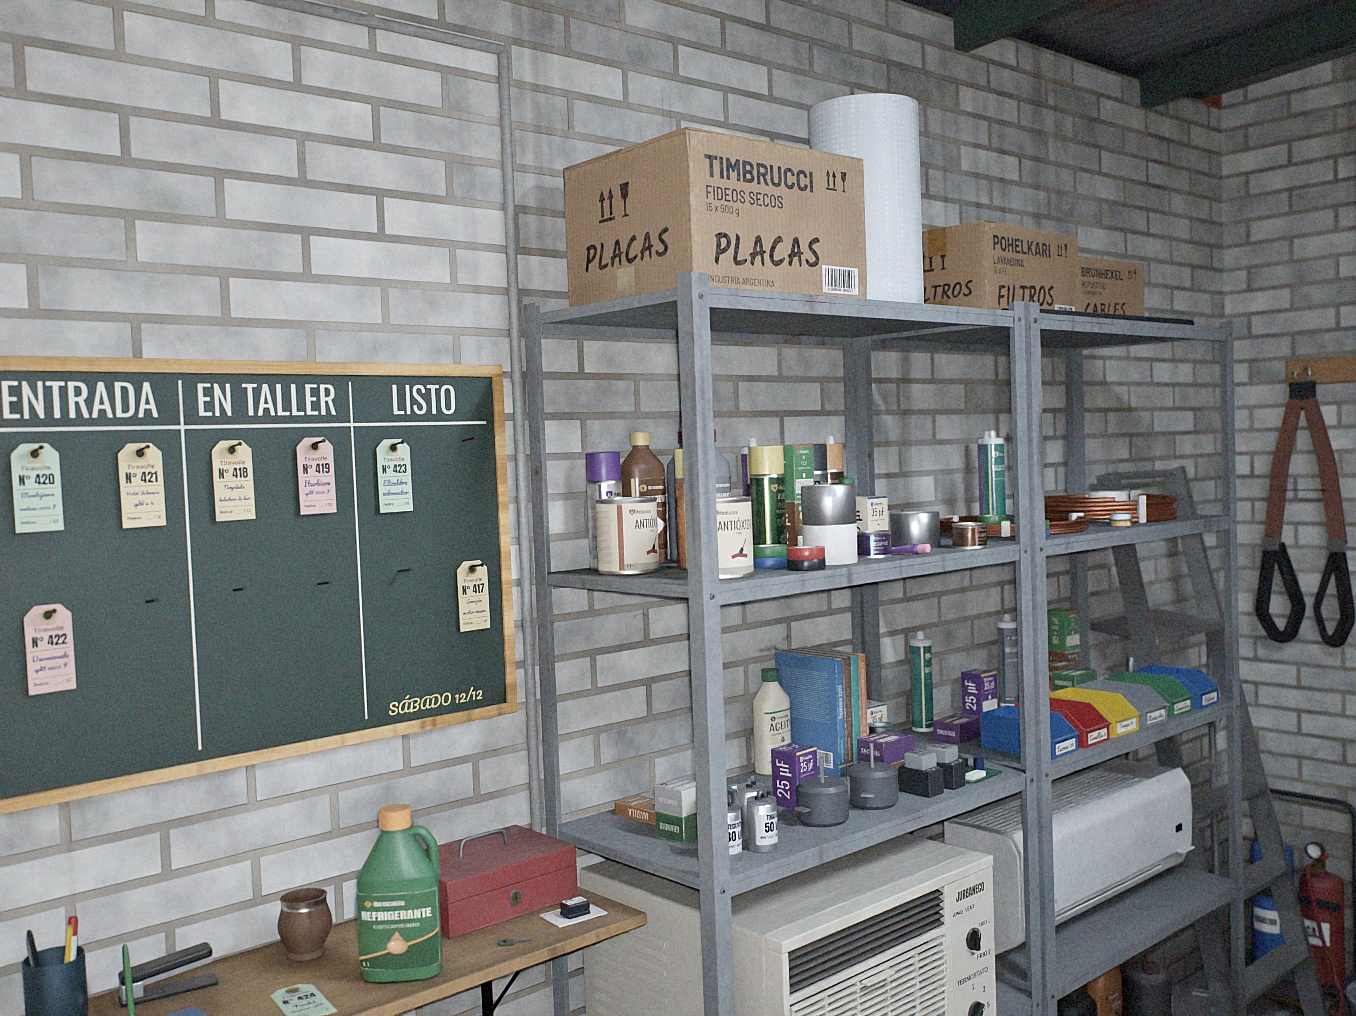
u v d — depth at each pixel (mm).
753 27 2665
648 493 2349
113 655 1799
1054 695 2921
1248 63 3499
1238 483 4114
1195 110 3972
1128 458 3713
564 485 2345
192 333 1885
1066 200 3479
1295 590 3946
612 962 2258
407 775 2131
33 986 1654
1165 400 3858
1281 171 3956
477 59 2212
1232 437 3129
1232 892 3154
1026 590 2530
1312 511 3945
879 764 2379
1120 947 2801
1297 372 3936
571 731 2360
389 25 2075
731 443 2632
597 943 2288
